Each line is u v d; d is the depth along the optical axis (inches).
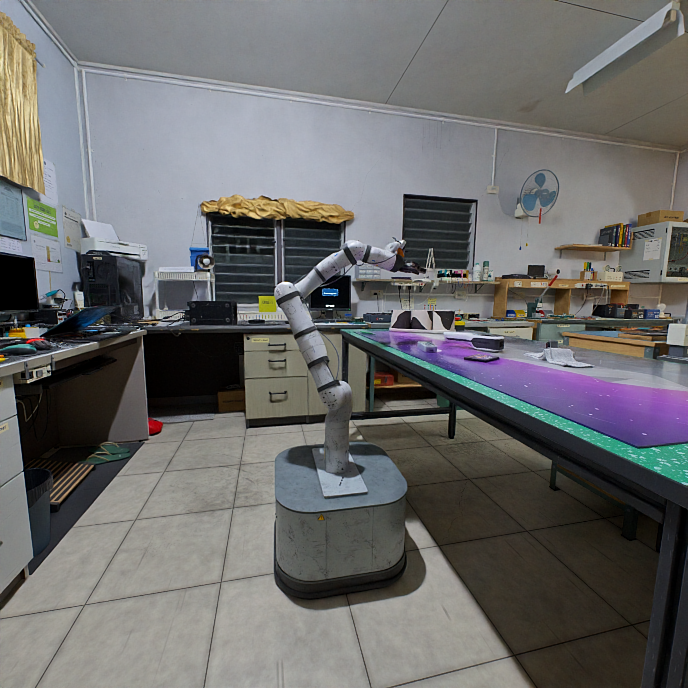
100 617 38.18
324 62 95.94
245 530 52.70
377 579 42.10
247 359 90.25
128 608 39.31
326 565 40.55
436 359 40.02
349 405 47.90
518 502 60.62
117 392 82.06
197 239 109.16
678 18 77.20
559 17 80.04
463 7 77.53
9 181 70.30
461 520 55.53
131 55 93.82
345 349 79.42
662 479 13.99
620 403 23.34
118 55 93.87
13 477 40.39
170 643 35.37
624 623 38.00
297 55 93.28
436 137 122.35
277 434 90.07
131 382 82.47
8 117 67.85
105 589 41.84
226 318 87.77
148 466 72.41
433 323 72.05
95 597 40.71
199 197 107.77
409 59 94.46
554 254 139.45
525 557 47.64
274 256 116.54
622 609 39.72
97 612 38.78
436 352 45.37
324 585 40.73
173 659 33.81
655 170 145.36
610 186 141.33
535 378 30.65
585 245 132.21
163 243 107.14
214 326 86.61
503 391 26.17
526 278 128.38
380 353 50.32
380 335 66.27
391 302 126.40
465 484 66.40
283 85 106.45
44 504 47.43
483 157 127.29
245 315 106.84
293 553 40.54
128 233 104.66
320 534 39.89
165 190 105.42
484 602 40.49
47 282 81.88
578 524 54.79
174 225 107.19
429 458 77.17
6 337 59.21
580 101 113.61
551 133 132.28
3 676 32.17
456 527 53.81
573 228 139.90
